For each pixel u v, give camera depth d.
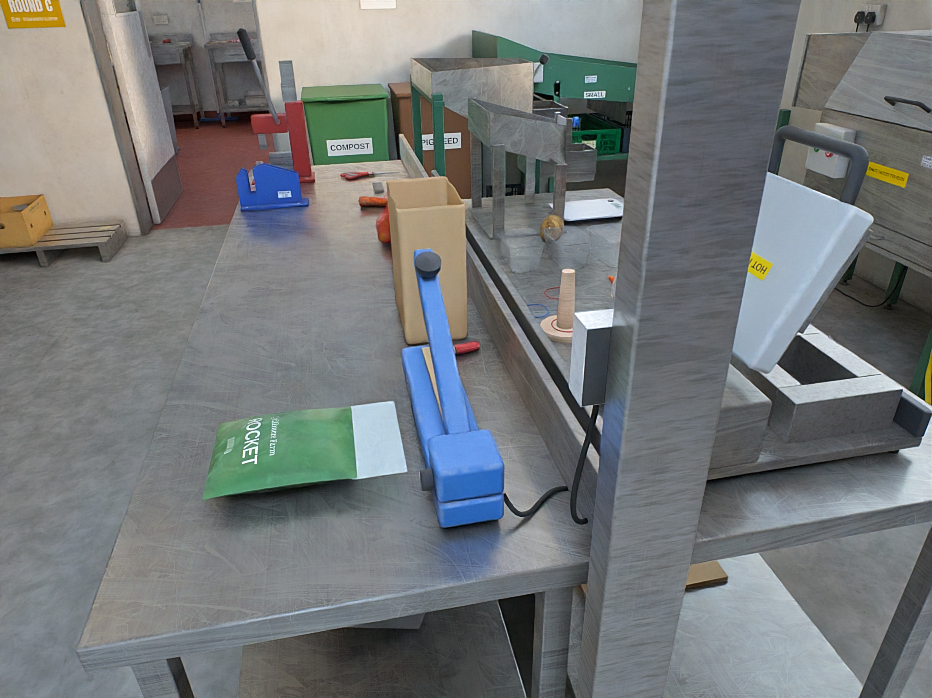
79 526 1.997
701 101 0.487
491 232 1.843
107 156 4.133
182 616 0.734
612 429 0.648
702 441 0.648
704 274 0.558
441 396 0.888
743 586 1.467
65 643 1.637
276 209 2.096
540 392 0.987
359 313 1.412
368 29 4.093
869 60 2.544
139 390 2.676
